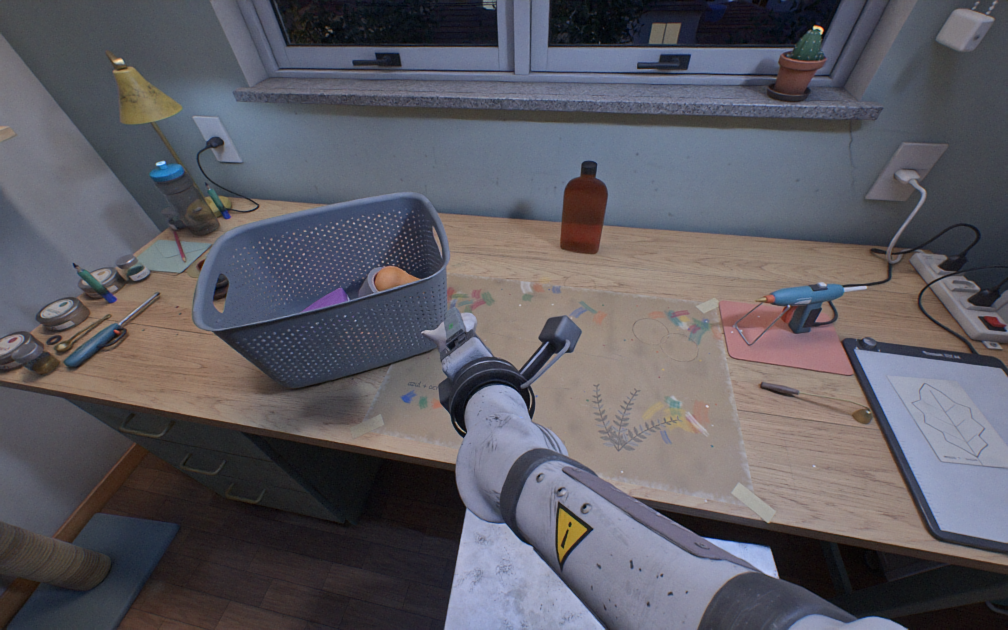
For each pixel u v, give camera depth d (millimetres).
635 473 578
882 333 736
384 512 1259
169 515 1280
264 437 800
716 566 111
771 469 574
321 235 747
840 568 974
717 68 815
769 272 863
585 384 686
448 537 1202
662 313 792
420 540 1199
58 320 811
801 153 817
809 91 746
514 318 800
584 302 823
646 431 622
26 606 1105
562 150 909
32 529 1140
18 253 1047
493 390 292
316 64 966
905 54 675
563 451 247
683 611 104
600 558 134
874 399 634
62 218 1128
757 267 876
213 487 1153
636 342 744
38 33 953
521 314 807
